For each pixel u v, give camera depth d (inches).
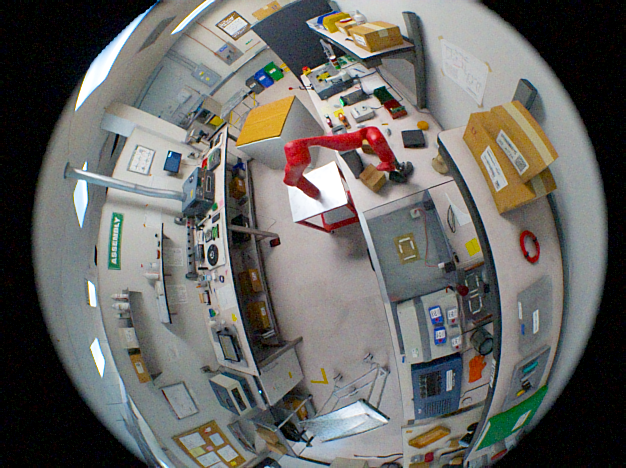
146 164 52.75
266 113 66.72
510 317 9.33
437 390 21.97
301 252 85.80
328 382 71.28
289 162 23.74
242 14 43.35
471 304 25.69
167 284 54.20
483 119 8.82
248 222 92.61
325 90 43.46
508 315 9.53
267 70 103.64
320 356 75.20
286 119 61.18
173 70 67.20
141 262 45.80
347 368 68.53
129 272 39.61
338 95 45.13
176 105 106.38
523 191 7.29
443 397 20.79
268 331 79.24
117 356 20.95
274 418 60.18
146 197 52.65
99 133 26.43
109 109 22.04
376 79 39.65
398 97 36.39
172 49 44.65
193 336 55.50
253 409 58.43
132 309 35.97
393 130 36.76
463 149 13.30
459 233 28.86
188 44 49.86
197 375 47.21
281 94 111.59
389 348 62.19
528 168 5.91
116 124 32.11
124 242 40.10
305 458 64.27
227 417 44.53
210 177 65.90
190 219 74.06
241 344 51.91
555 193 6.53
